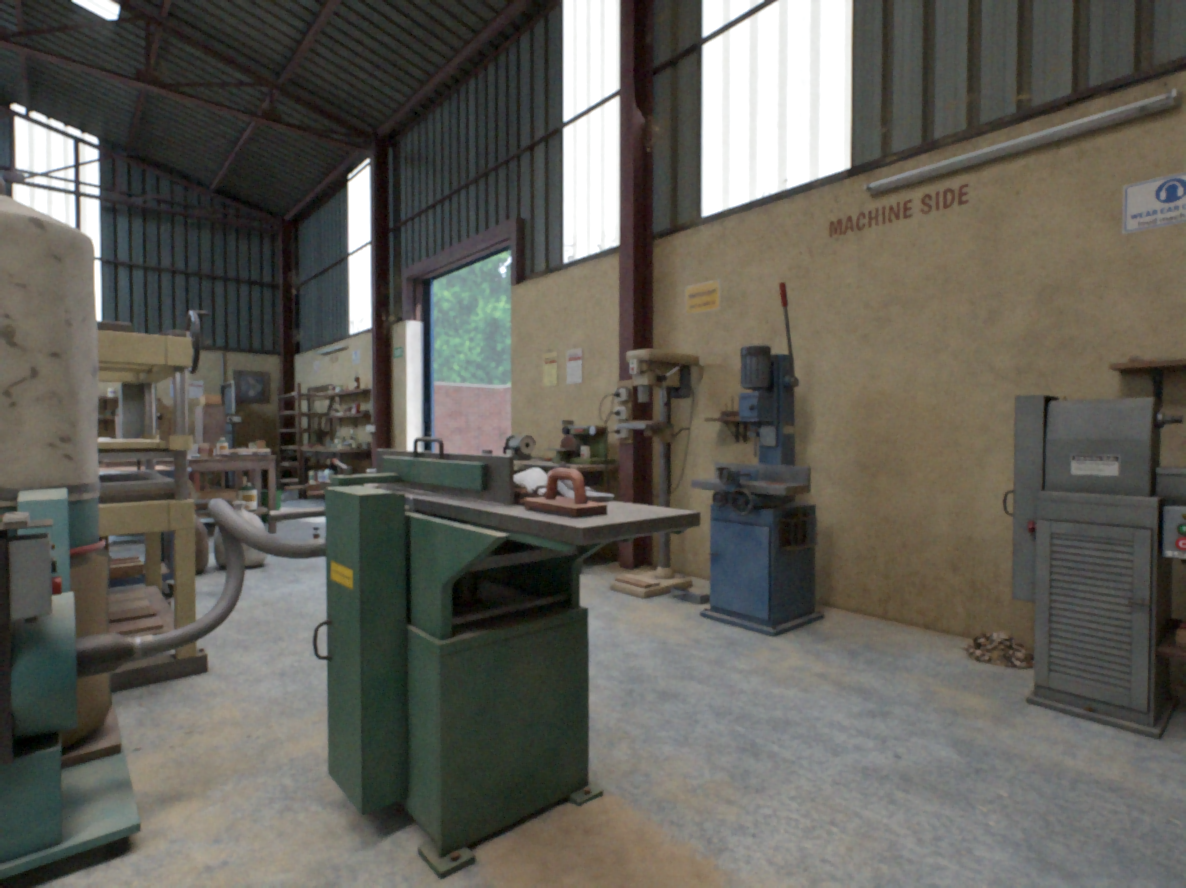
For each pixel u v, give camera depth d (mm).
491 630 1551
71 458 1770
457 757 1487
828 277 3602
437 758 1466
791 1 3865
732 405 4048
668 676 2607
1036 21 2910
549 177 5762
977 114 3126
